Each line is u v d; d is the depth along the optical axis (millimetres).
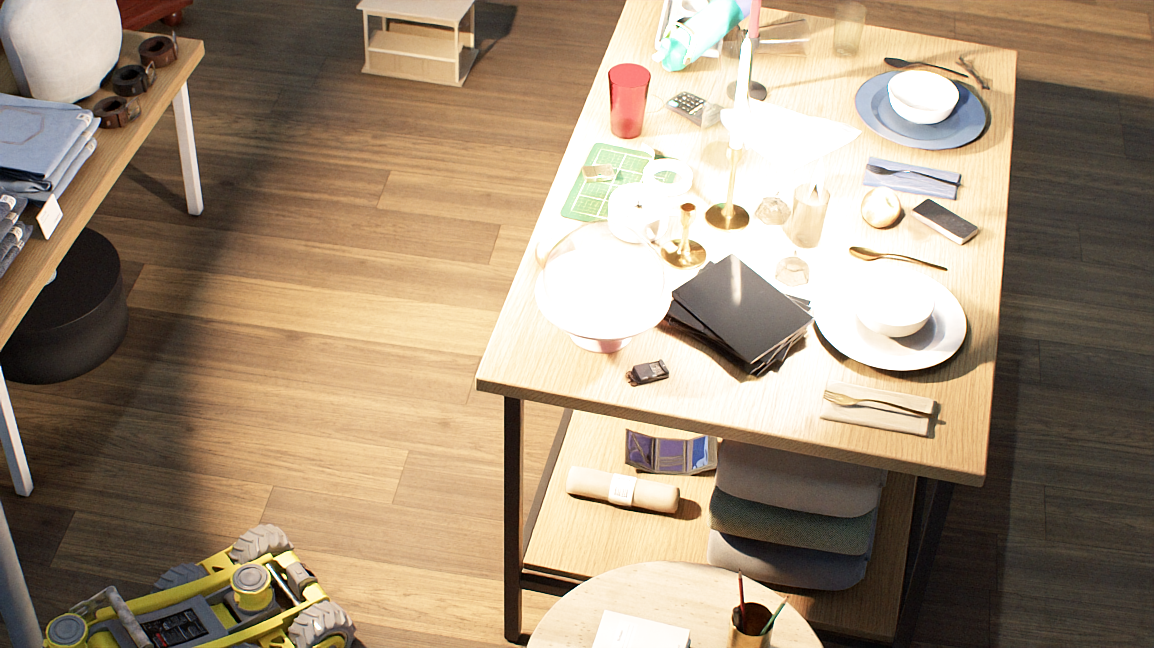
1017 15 5180
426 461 3784
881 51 3639
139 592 3495
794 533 3152
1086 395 3981
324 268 4241
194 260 4253
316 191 4460
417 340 4063
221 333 4064
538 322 2995
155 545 3587
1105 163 4644
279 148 4591
